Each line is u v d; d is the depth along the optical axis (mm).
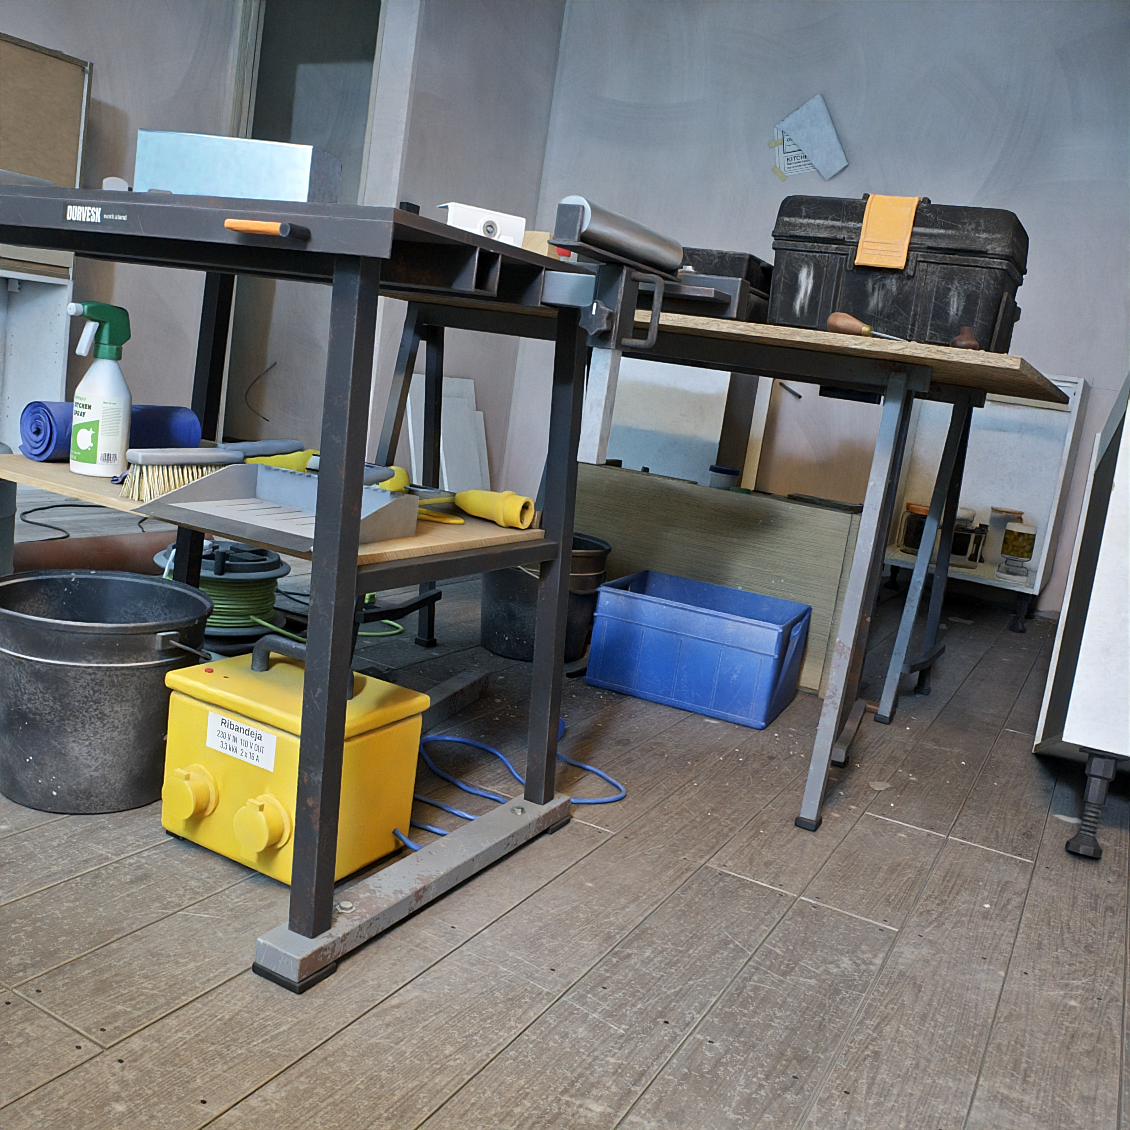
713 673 2243
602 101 4761
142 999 1059
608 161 4775
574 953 1267
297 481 1381
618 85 4719
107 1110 900
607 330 1195
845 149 4298
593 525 2744
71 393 4095
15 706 1382
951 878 1622
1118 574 1789
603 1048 1093
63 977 1073
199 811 1333
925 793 1981
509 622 2461
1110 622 1779
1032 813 1950
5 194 1235
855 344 1578
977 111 4056
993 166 4050
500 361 4955
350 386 1064
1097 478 2272
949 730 2411
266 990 1107
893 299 1642
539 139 4850
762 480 4586
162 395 4484
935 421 4183
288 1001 1094
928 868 1650
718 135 4534
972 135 4073
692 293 1342
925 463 4215
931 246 1589
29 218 1219
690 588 2554
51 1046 968
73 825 1392
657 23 4610
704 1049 1115
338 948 1157
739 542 2570
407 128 4040
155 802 1495
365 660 2308
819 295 1689
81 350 1374
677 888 1474
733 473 2819
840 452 4422
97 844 1352
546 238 1864
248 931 1211
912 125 4171
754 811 1781
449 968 1199
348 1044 1040
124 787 1440
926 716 2500
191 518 1206
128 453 1272
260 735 1298
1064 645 2234
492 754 1872
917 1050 1162
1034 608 4135
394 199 4074
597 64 4756
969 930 1461
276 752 1289
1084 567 2155
